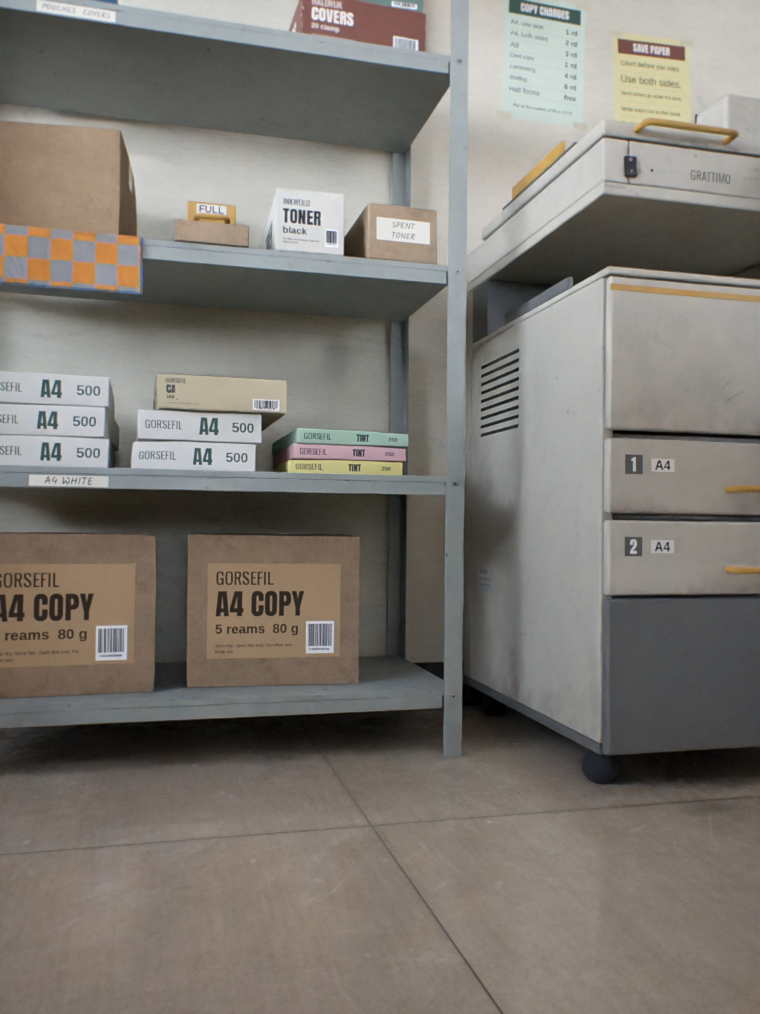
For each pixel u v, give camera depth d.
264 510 1.890
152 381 1.835
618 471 1.326
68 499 1.790
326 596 1.578
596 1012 0.741
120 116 1.796
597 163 1.367
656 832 1.177
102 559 1.472
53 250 1.392
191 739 1.650
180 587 1.843
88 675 1.463
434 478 1.551
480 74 2.029
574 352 1.432
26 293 1.746
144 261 1.521
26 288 1.708
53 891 0.970
